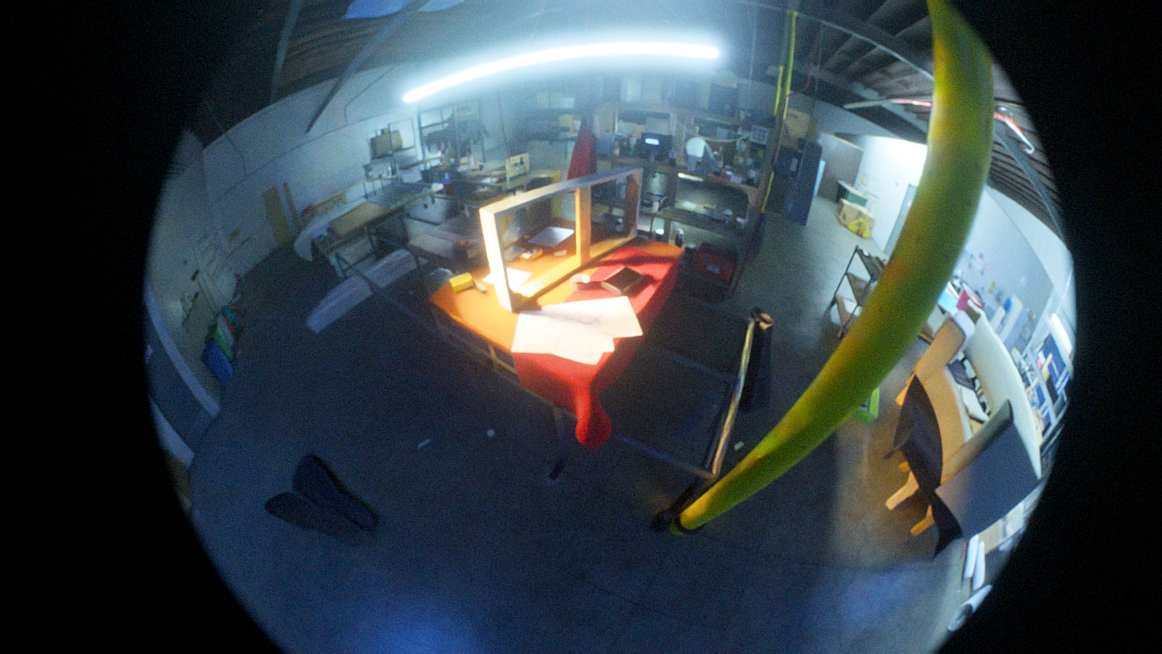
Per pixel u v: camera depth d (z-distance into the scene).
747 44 6.280
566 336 1.252
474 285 1.521
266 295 2.819
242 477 0.735
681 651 0.762
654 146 2.480
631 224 1.956
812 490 1.439
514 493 1.481
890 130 7.903
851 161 7.040
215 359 1.107
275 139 3.001
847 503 1.301
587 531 1.343
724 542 1.266
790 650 0.600
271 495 0.844
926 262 0.217
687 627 0.881
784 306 2.986
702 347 2.466
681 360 1.566
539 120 11.684
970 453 0.605
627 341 1.279
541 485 1.539
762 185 2.088
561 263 1.664
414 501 1.316
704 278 2.907
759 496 1.468
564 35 7.236
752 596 0.973
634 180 1.719
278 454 1.147
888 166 4.760
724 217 2.829
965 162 0.108
